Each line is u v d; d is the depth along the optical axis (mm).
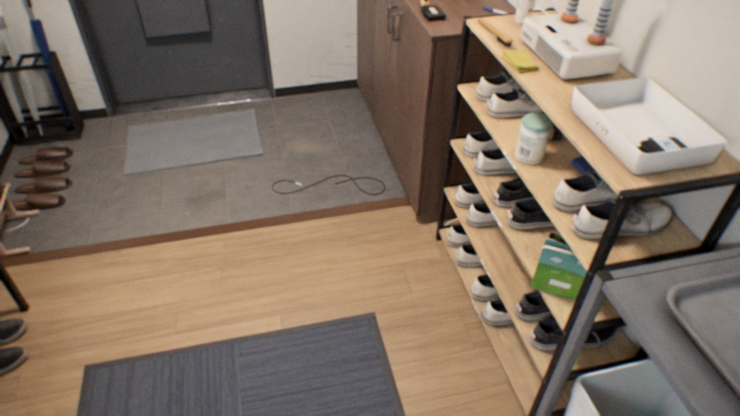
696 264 1095
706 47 1233
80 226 2483
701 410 865
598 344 1629
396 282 2226
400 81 2355
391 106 2571
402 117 2409
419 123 2172
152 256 2340
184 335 2041
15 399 1853
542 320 1631
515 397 1849
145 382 1892
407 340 2019
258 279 2241
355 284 2219
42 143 2964
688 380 904
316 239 2410
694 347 951
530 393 1784
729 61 1180
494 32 1630
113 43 3013
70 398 1855
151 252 2357
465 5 2071
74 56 2896
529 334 1679
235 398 1845
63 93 2817
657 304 1021
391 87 2519
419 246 2375
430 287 2205
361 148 2918
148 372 1920
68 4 2725
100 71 3015
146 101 3273
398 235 2426
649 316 1000
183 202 2598
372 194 2629
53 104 3040
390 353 1978
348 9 3053
